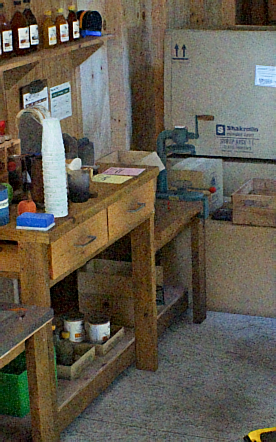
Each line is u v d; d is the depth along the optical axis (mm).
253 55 5283
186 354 4686
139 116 5954
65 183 3617
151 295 4419
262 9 7699
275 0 7770
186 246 5127
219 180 5266
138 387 4378
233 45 5313
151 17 5996
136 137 5939
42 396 3558
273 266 4978
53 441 3662
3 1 4241
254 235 4972
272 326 4959
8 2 4321
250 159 5465
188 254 5135
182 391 4326
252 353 4668
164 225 4450
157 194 4851
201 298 4998
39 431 3573
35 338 3479
